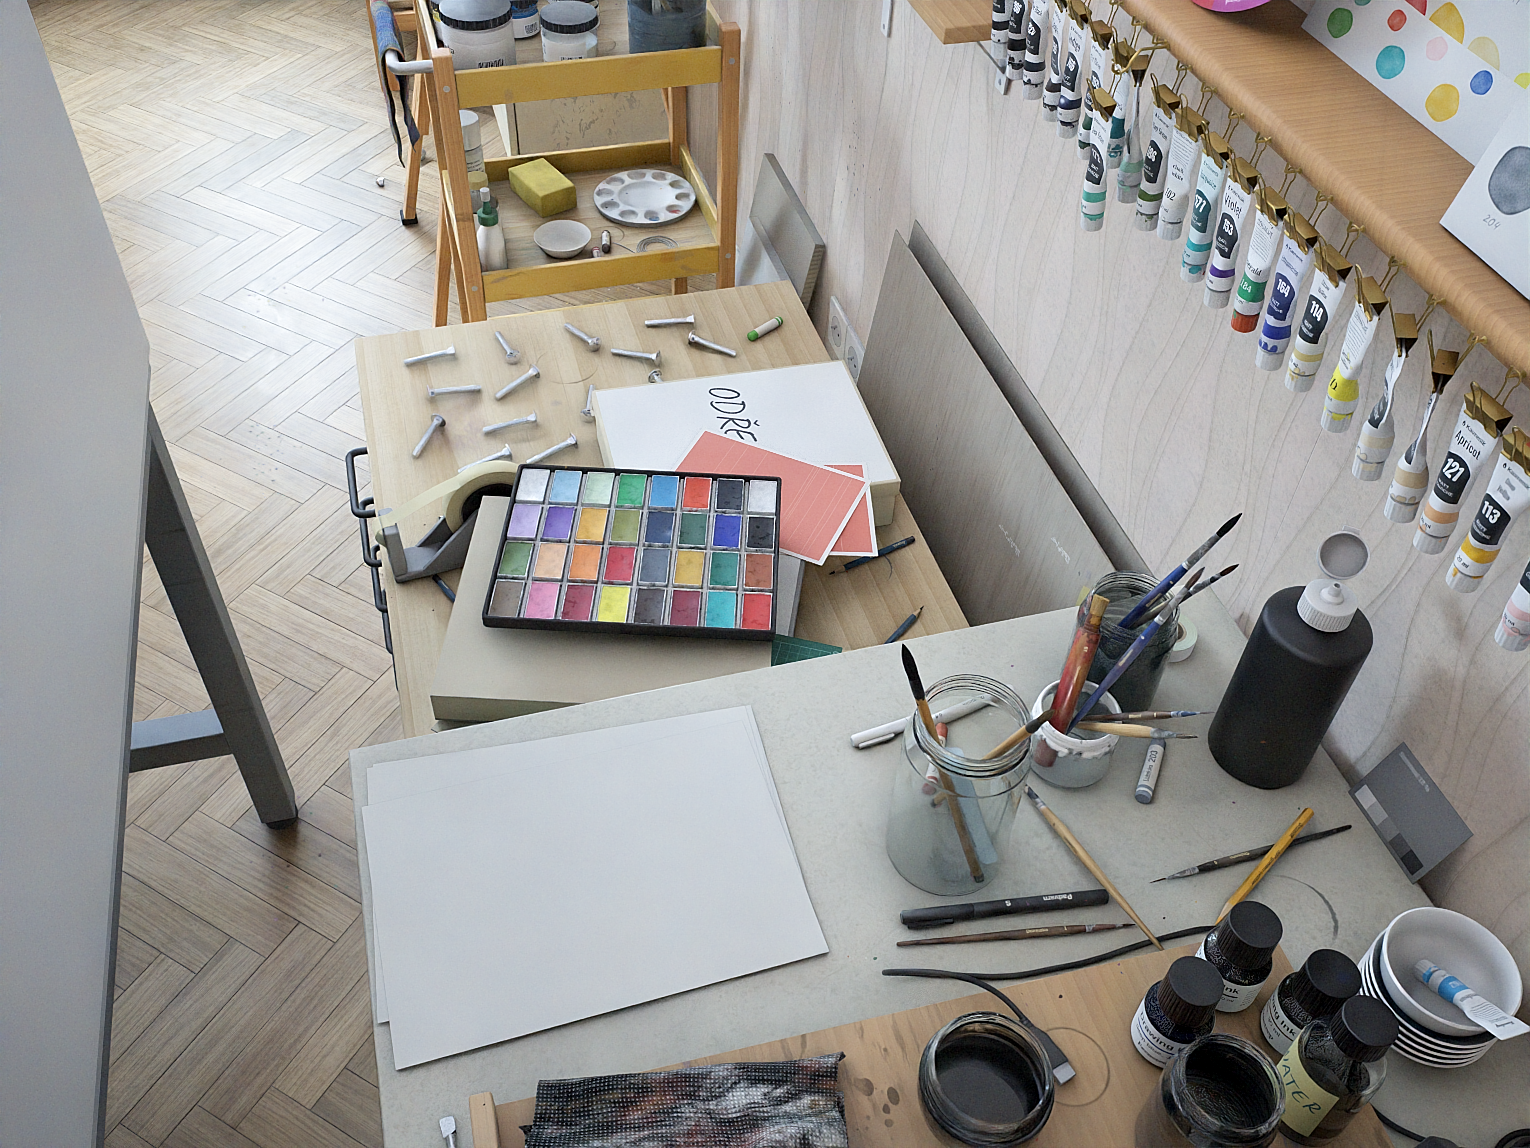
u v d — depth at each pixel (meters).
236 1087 1.603
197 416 2.448
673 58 1.866
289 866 1.812
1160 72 1.177
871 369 1.906
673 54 1.862
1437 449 0.931
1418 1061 0.878
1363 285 0.790
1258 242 0.888
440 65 1.780
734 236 2.092
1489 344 0.725
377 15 1.871
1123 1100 0.837
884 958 0.943
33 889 0.782
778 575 1.412
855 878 0.987
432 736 1.063
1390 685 1.023
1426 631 0.974
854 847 1.005
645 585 1.308
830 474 1.523
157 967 1.706
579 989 0.915
